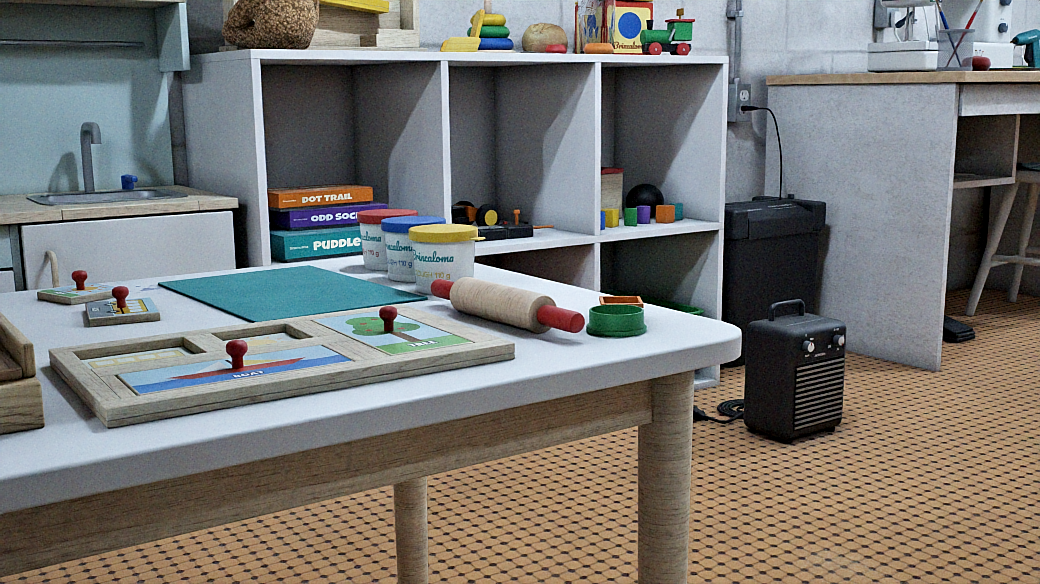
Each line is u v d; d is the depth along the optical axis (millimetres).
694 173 2512
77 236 1711
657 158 2613
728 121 2974
